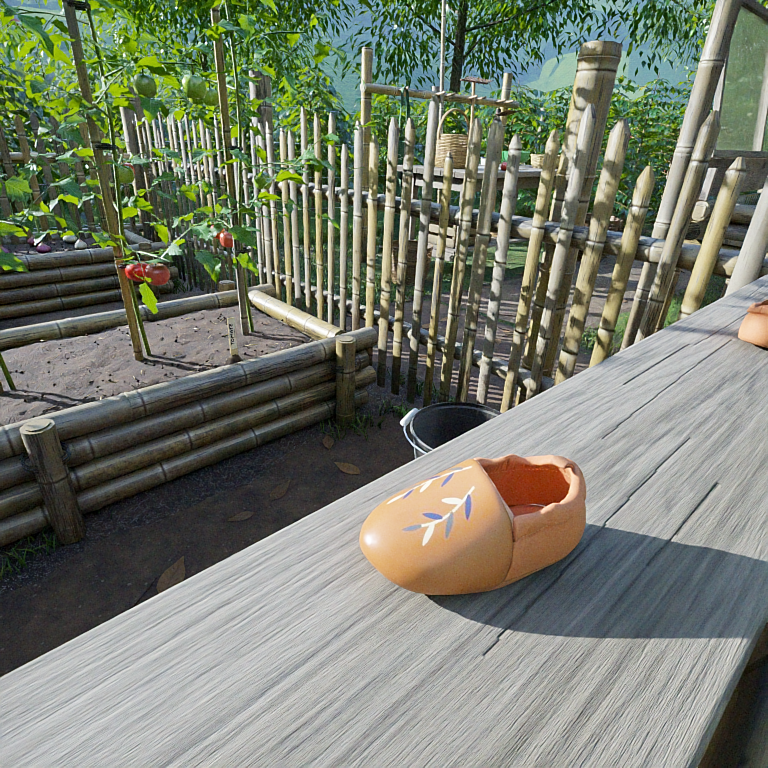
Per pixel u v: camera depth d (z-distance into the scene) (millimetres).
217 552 1280
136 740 176
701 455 353
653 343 547
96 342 1746
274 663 203
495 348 2588
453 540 224
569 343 1384
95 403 1300
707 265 1089
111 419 1307
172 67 1269
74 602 1131
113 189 3303
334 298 2187
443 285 3639
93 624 1084
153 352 1673
